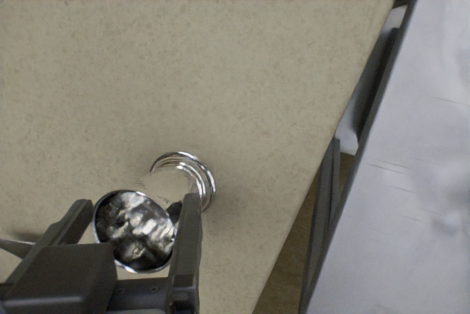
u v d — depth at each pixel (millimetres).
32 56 350
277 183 326
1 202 420
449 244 324
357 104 1011
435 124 296
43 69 351
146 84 328
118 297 165
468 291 333
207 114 322
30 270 151
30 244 406
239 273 367
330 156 927
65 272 149
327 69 285
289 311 1469
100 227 284
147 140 346
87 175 377
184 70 315
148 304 160
